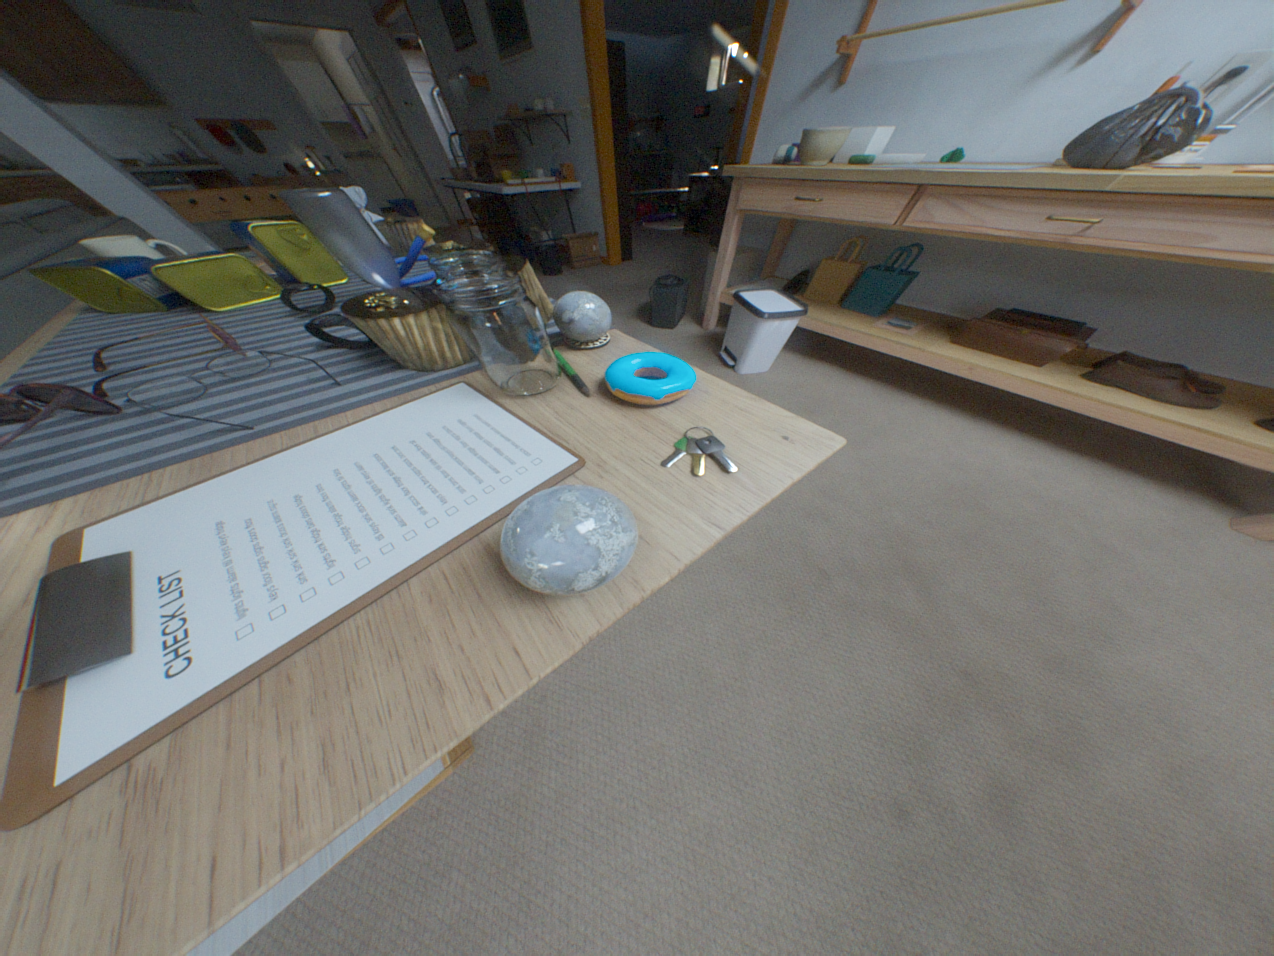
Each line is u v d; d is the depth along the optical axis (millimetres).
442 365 352
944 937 440
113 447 271
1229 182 582
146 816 119
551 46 1964
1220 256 643
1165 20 759
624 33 4271
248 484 234
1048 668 661
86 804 122
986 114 1017
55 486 240
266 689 147
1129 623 720
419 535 200
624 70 1994
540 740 594
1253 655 671
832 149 1003
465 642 160
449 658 155
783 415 289
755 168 1123
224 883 108
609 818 523
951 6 941
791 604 762
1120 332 1106
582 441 268
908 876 477
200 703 141
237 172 3357
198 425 292
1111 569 810
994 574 806
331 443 266
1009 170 751
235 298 508
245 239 512
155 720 137
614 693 643
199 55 2800
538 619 167
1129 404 900
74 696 143
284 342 418
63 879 109
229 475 241
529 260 2838
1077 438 1164
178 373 363
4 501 230
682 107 4961
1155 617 728
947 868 482
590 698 638
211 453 265
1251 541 859
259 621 165
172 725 136
